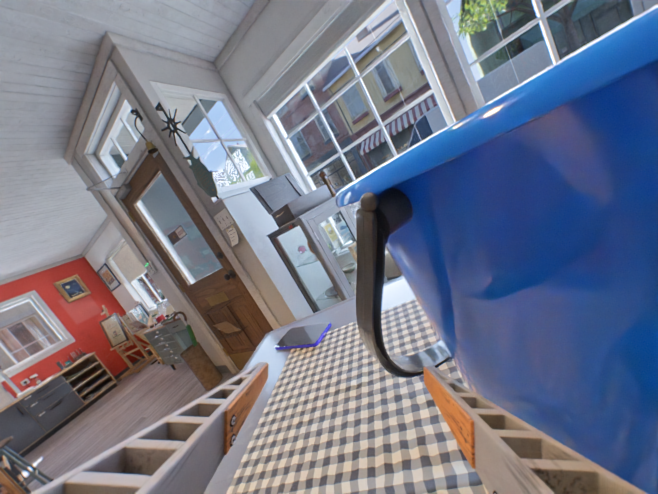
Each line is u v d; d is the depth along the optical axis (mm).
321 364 470
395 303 537
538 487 51
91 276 5351
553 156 69
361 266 121
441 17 1486
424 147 77
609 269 75
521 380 119
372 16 1673
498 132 62
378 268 120
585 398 101
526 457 66
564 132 65
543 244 81
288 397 430
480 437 72
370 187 102
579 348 92
